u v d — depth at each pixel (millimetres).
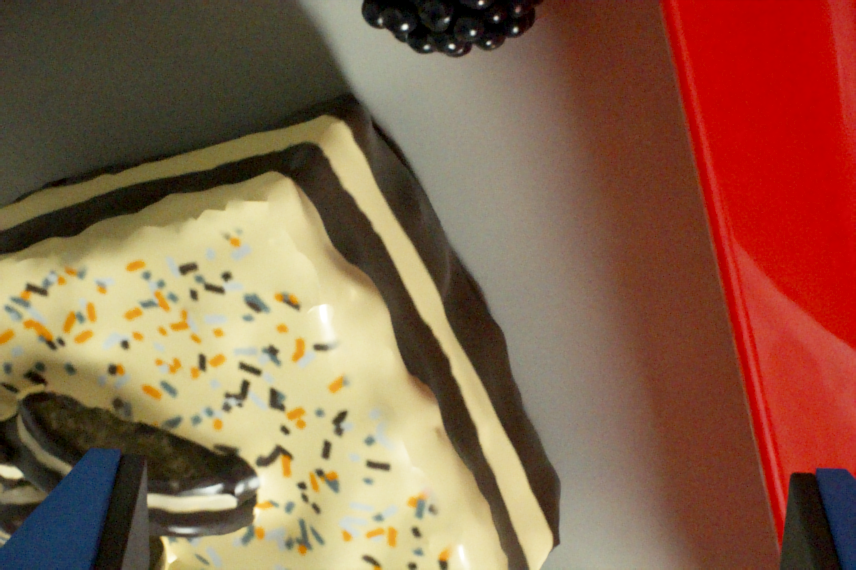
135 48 338
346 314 302
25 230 331
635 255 323
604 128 315
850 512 172
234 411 312
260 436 313
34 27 343
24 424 319
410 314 318
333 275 300
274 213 294
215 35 331
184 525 313
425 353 319
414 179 327
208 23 331
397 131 328
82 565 163
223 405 313
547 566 359
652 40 305
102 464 177
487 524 314
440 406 318
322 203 305
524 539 332
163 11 333
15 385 320
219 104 337
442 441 310
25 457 317
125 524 170
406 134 328
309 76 329
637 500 345
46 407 319
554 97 315
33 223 332
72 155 353
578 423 342
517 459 333
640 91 310
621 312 329
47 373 320
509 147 322
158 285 306
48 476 314
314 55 327
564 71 313
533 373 341
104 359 317
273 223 294
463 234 333
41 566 163
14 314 317
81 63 343
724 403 330
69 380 319
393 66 323
